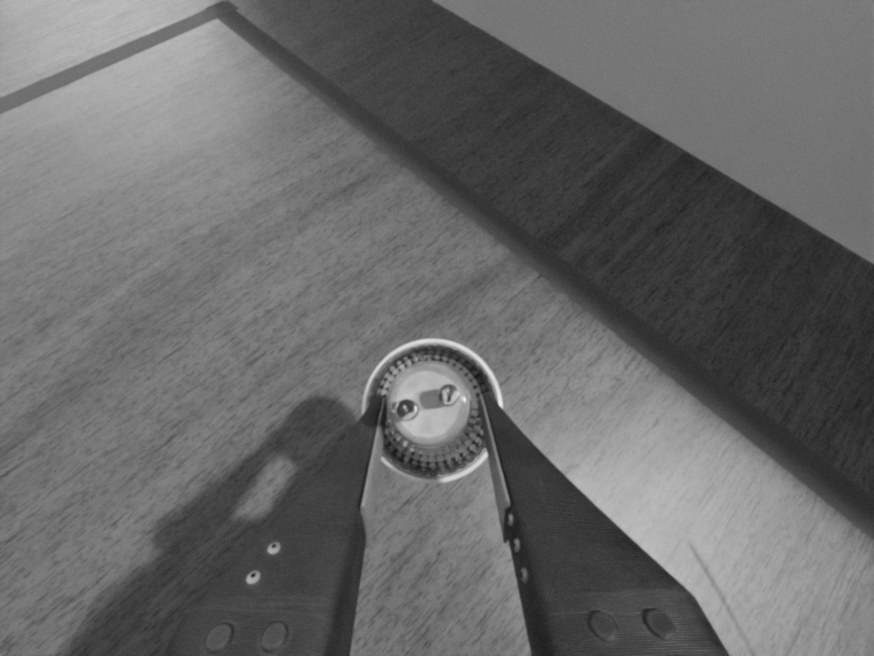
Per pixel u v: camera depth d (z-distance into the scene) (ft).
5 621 0.858
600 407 1.091
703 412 1.090
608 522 0.285
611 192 1.431
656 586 0.237
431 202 1.393
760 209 1.412
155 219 1.337
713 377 1.134
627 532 0.959
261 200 1.382
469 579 0.911
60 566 0.904
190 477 0.992
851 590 0.915
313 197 1.392
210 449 1.022
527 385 1.114
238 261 1.271
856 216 1.271
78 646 0.842
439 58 1.751
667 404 1.098
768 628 0.881
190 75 1.667
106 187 1.393
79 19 1.828
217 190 1.397
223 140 1.505
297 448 1.028
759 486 1.010
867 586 0.919
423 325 1.187
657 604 0.228
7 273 1.235
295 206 1.373
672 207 1.407
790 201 1.381
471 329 1.185
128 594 0.884
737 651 0.862
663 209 1.402
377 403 0.455
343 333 1.170
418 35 1.823
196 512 0.959
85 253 1.273
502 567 0.923
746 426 1.075
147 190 1.391
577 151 1.518
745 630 0.879
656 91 1.471
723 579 0.921
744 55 1.219
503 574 0.917
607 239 1.340
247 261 1.272
